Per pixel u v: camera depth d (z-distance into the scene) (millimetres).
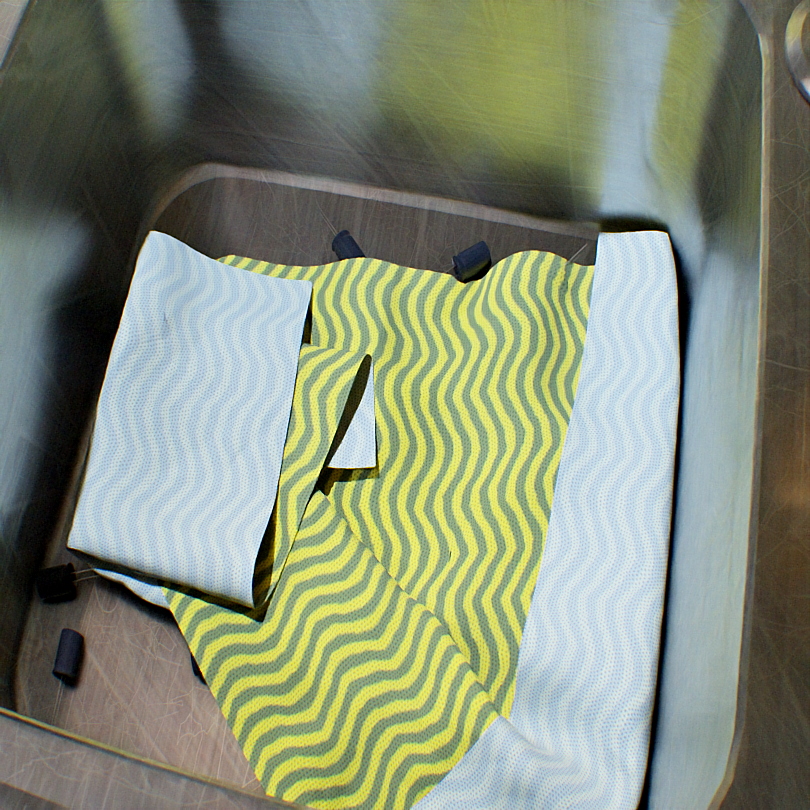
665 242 630
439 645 539
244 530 565
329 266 653
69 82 575
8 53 517
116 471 584
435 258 660
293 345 613
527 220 666
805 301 432
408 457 600
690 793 412
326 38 609
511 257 638
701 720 423
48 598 585
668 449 581
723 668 401
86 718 556
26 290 554
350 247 651
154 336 601
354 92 632
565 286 635
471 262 643
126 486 581
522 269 632
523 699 544
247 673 546
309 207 681
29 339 561
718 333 519
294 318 627
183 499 582
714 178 570
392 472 597
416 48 599
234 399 602
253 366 608
